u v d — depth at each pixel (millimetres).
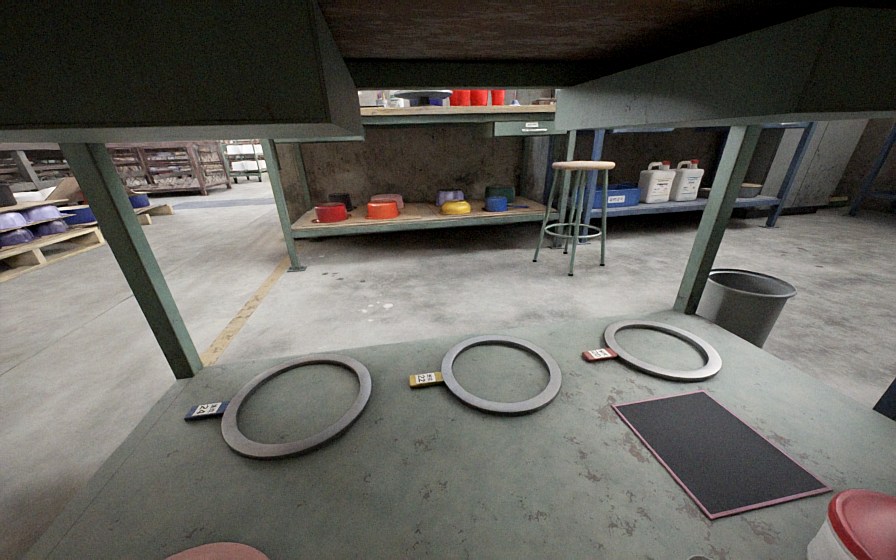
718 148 2790
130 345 1230
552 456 504
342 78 325
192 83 199
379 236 2572
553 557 383
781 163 2533
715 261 1859
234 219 3353
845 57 265
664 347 755
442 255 2097
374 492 460
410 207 2304
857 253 1911
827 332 1176
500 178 2626
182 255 2261
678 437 526
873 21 256
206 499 458
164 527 426
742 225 2560
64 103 192
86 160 517
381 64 534
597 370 687
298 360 730
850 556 321
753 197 2436
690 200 2407
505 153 2549
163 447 541
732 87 324
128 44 186
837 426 540
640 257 1956
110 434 845
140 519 436
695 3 343
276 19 193
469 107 1683
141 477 492
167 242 2592
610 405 597
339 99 280
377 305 1475
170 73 195
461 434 547
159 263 2115
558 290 1565
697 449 505
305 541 406
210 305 1525
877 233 2262
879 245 2030
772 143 2499
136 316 1445
